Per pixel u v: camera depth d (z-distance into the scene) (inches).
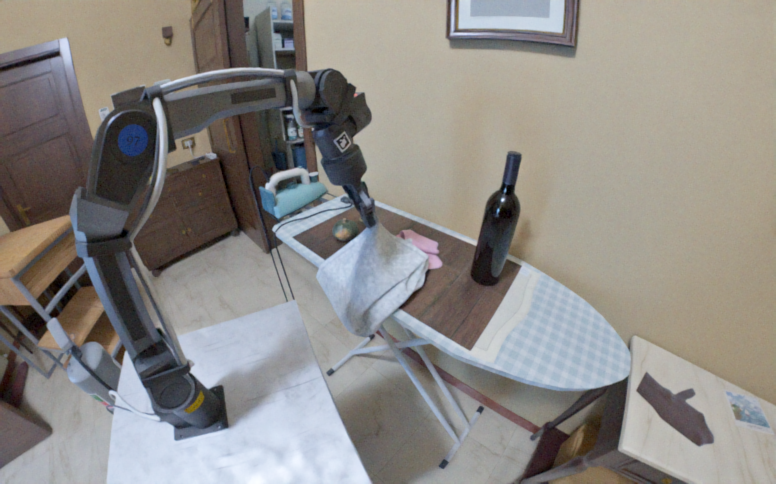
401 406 43.61
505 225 18.34
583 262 21.49
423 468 33.74
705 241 11.99
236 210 91.49
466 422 37.76
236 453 10.48
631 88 12.51
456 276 23.34
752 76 5.38
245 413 12.60
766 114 5.54
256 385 14.27
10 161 29.68
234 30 47.48
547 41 14.60
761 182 7.16
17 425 16.68
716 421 9.05
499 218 18.22
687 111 10.01
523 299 20.70
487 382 39.53
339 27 27.55
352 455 11.13
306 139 42.66
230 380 14.32
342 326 59.93
